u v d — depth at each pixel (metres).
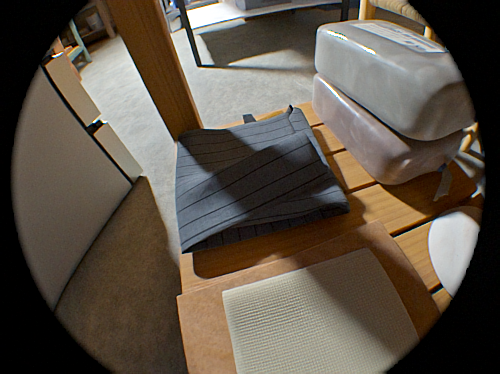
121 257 0.558
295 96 0.942
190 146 0.429
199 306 0.247
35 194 0.413
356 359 0.184
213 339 0.221
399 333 0.182
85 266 0.551
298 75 1.069
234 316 0.225
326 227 0.319
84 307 0.474
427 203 0.314
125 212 0.658
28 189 0.395
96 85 1.504
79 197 0.528
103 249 0.581
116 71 1.626
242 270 0.288
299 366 0.190
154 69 0.384
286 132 0.424
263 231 0.312
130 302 0.476
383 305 0.205
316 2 1.263
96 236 0.595
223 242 0.313
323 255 0.265
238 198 0.331
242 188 0.335
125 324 0.443
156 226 0.608
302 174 0.330
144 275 0.517
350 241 0.270
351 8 1.961
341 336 0.201
